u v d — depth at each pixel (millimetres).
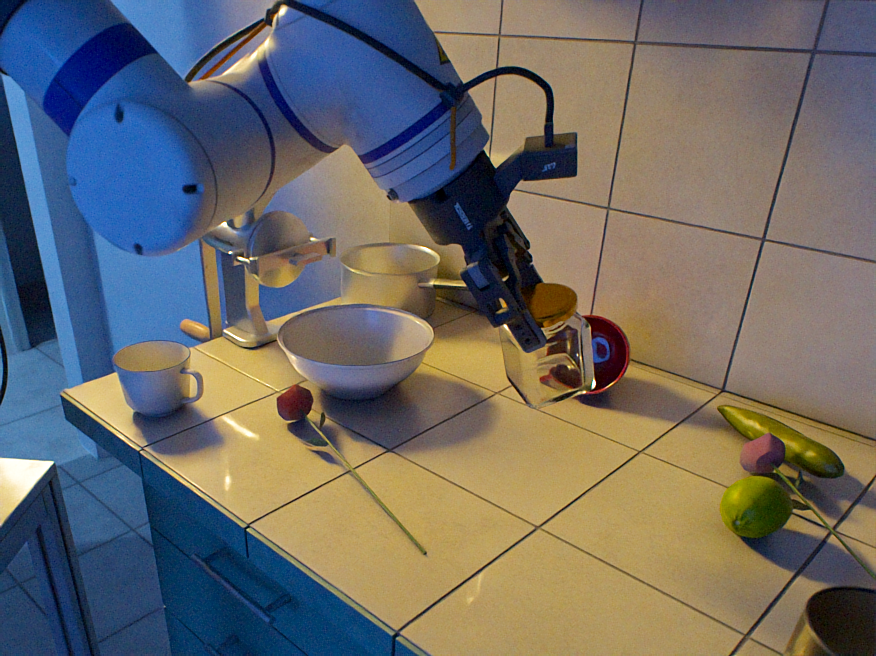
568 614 644
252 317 1123
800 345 906
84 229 2199
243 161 531
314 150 616
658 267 999
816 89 806
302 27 550
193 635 1082
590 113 992
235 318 1150
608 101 970
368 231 1377
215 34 1491
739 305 941
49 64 492
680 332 1008
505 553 716
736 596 663
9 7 479
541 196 1088
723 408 918
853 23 764
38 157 2039
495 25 1045
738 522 712
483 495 794
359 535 737
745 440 888
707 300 968
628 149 973
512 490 802
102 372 2407
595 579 682
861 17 758
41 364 3147
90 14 493
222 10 1452
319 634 810
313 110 583
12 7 479
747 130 867
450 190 611
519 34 1025
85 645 1056
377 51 551
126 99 474
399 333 1047
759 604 654
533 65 1026
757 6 818
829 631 540
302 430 911
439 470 835
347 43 549
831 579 681
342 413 947
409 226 1288
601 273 1061
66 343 2357
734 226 913
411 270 1289
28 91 515
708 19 856
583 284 1088
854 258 836
